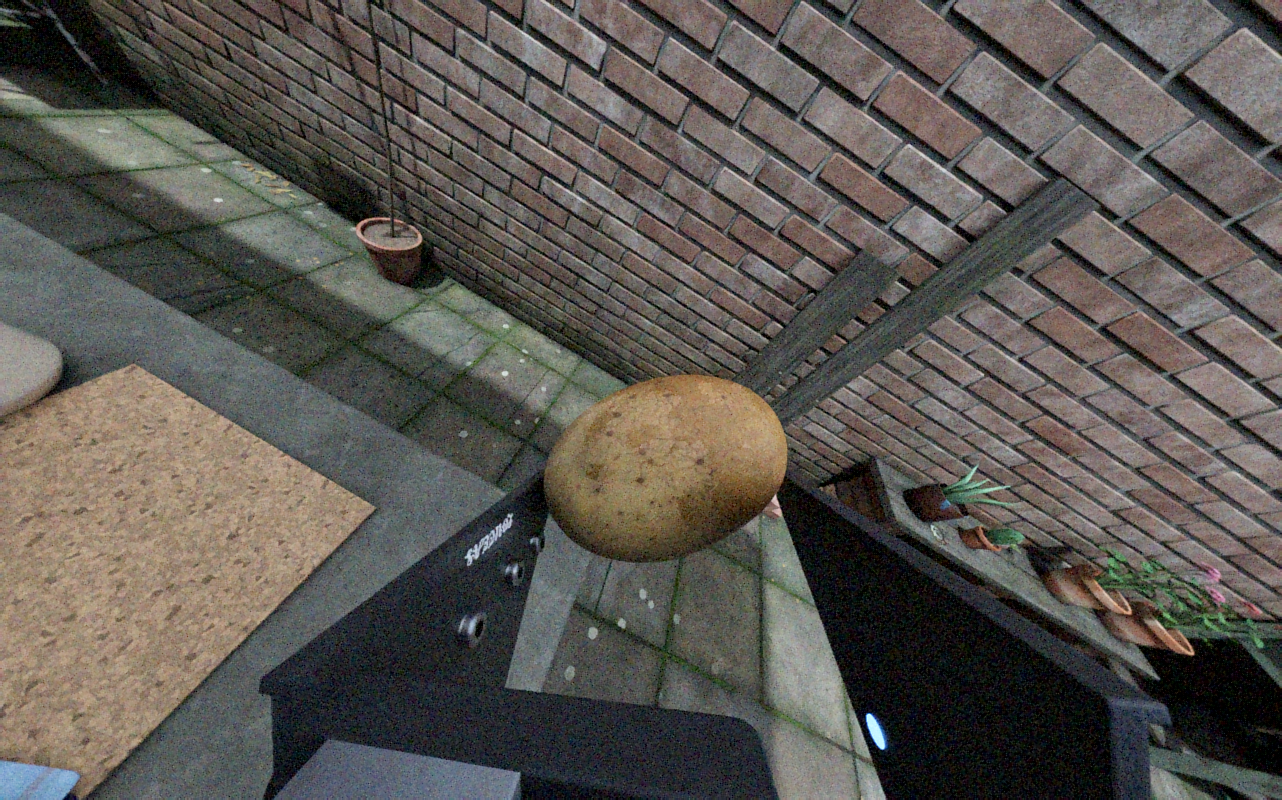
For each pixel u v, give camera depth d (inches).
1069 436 37.07
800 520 3.21
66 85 49.27
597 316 51.65
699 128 29.91
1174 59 19.21
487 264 52.79
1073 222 24.58
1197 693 62.90
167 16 42.29
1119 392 32.33
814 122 26.78
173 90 51.29
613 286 46.33
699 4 24.54
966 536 45.31
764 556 50.58
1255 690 56.08
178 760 5.12
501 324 57.01
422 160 43.52
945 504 41.46
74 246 36.70
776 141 28.52
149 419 7.26
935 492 42.69
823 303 34.79
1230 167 21.04
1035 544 51.31
